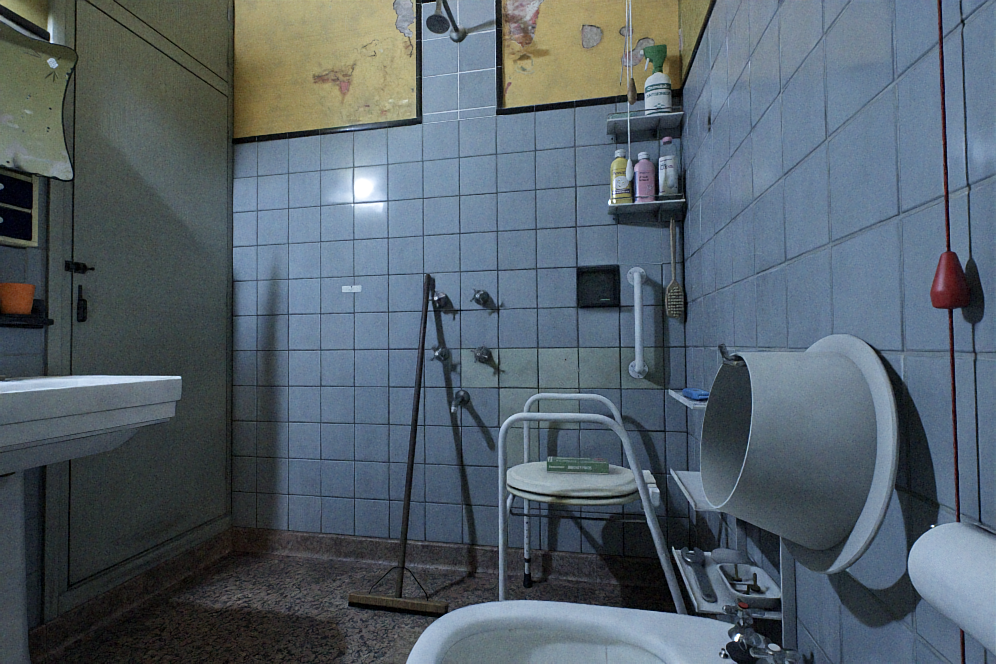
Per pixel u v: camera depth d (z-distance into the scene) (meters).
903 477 0.516
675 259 1.647
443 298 1.813
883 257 0.544
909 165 0.498
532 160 1.787
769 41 0.868
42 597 1.309
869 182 0.569
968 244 0.423
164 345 1.705
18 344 1.269
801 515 0.541
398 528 1.858
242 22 2.065
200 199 1.875
